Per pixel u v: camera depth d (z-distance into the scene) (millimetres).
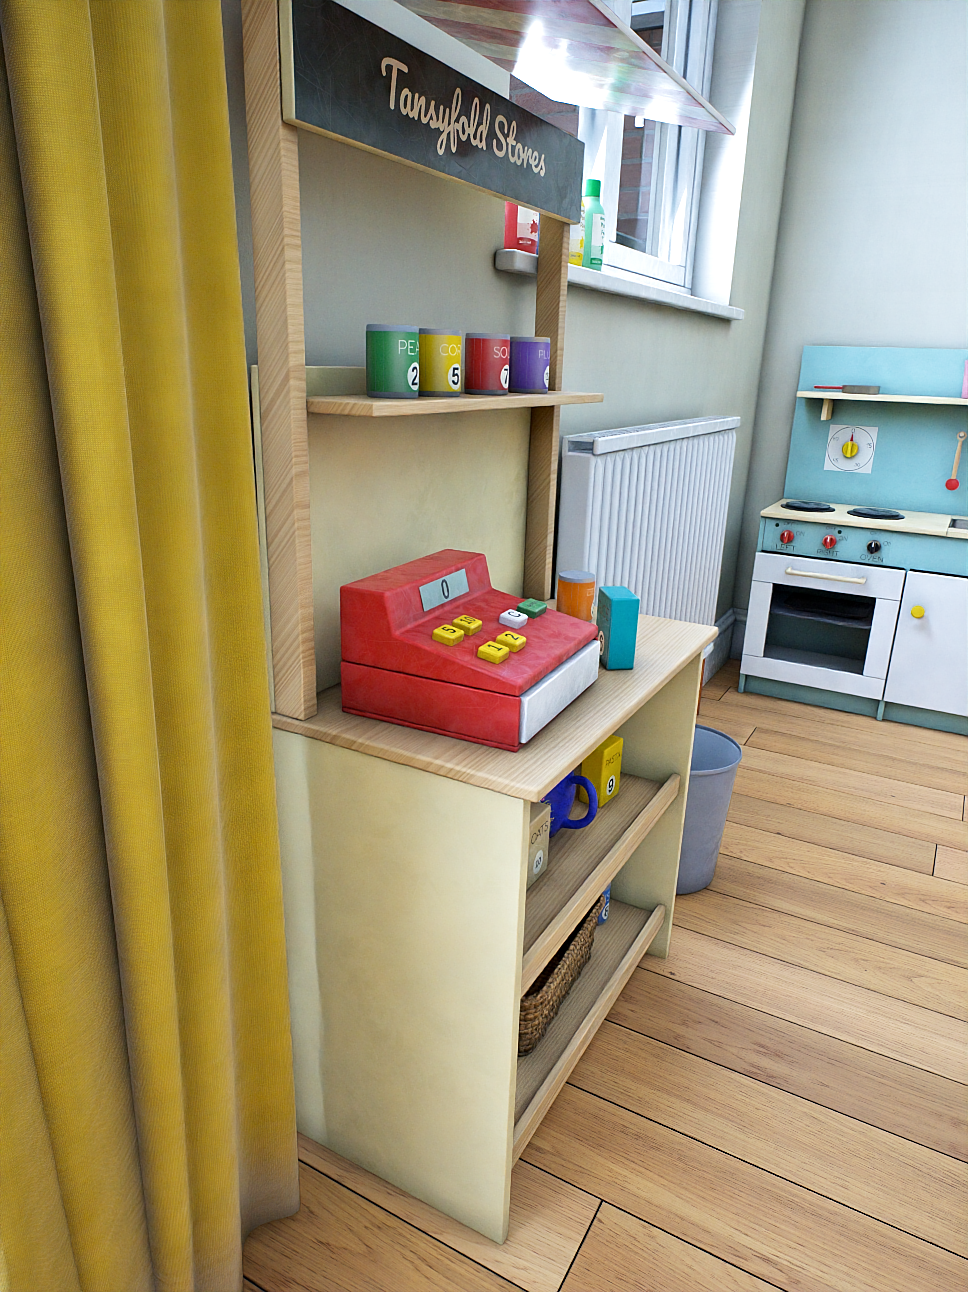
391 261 982
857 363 2447
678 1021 1271
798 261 2482
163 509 586
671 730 1289
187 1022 707
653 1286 902
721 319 2153
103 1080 649
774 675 2488
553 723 888
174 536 596
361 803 864
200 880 677
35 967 574
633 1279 908
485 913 822
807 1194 1009
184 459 590
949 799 1961
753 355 2496
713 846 1563
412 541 1056
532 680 823
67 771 572
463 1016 873
